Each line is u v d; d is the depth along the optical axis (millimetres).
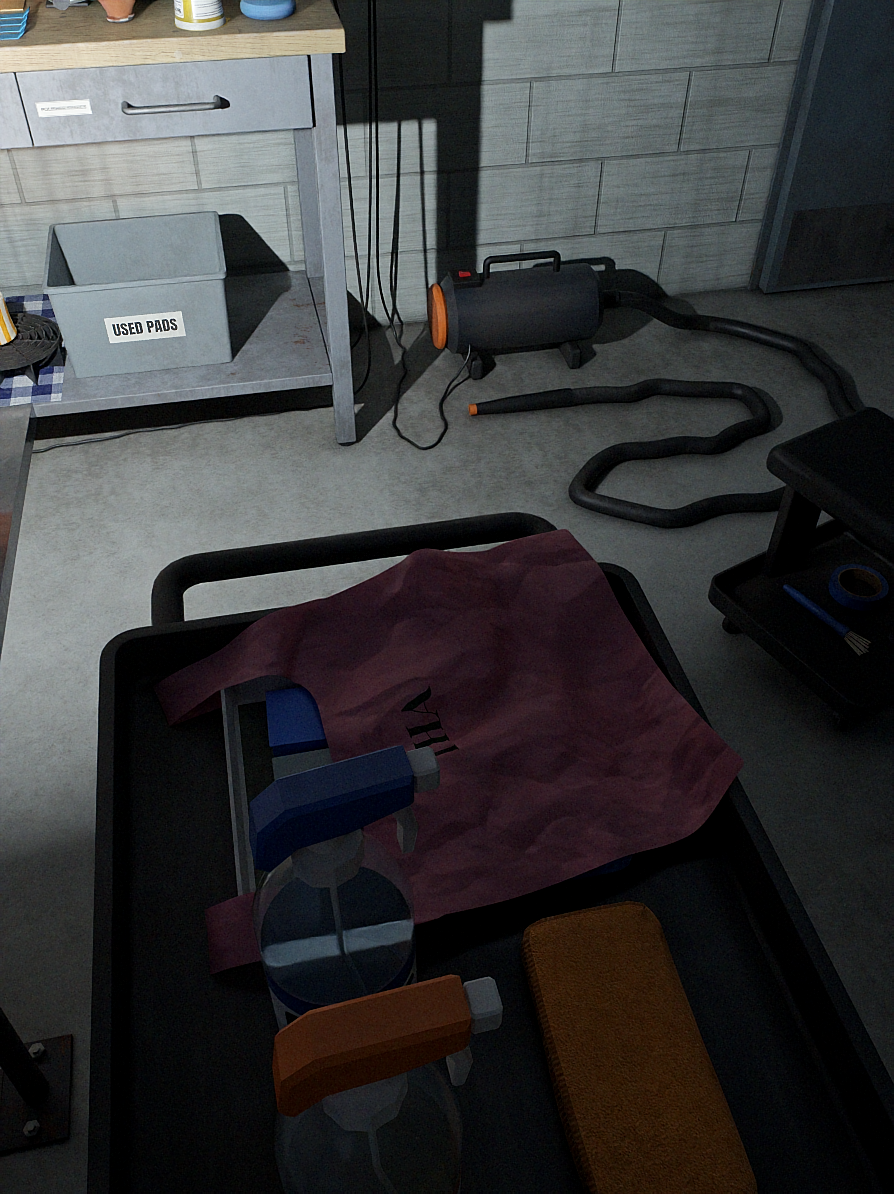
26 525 2265
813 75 2619
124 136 1901
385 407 2601
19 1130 1380
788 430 2548
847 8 2510
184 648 874
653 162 2732
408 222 2700
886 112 2713
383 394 2642
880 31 2566
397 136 2546
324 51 1864
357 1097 433
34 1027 1484
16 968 1547
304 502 2331
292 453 2461
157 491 2354
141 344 2288
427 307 2704
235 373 2336
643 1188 584
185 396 2300
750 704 1925
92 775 1796
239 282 2636
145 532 2253
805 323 2917
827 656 1888
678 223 2867
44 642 2018
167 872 756
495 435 2521
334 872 513
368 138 2534
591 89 2569
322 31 1841
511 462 2444
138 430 2510
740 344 2833
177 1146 624
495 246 2797
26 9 1907
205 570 946
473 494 2357
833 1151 626
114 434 2508
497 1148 625
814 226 2896
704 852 773
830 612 1969
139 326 2256
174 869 758
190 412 2577
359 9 2338
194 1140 627
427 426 2544
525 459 2453
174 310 2247
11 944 1574
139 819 788
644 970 676
